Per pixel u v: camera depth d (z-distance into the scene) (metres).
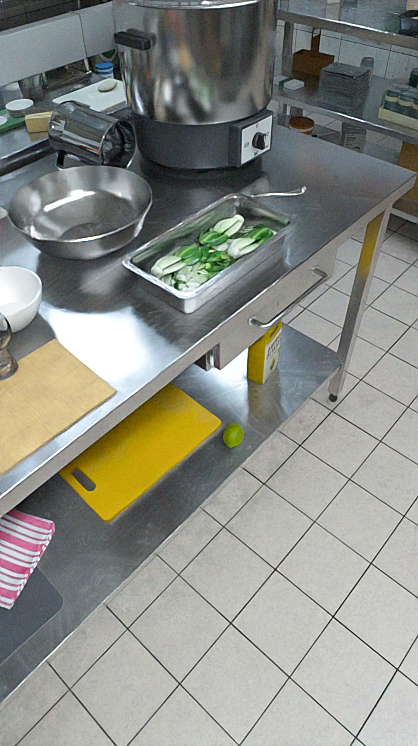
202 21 0.967
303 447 1.761
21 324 0.852
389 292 2.298
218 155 1.190
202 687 1.285
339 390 1.834
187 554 1.518
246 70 1.064
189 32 0.981
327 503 1.619
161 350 0.850
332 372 1.692
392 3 2.257
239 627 1.379
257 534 1.555
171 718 1.241
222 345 0.988
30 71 1.218
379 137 3.359
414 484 1.657
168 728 1.227
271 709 1.250
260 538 1.546
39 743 1.208
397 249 2.516
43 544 1.297
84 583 1.248
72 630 1.176
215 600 1.428
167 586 1.458
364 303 1.541
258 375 1.632
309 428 1.813
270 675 1.300
